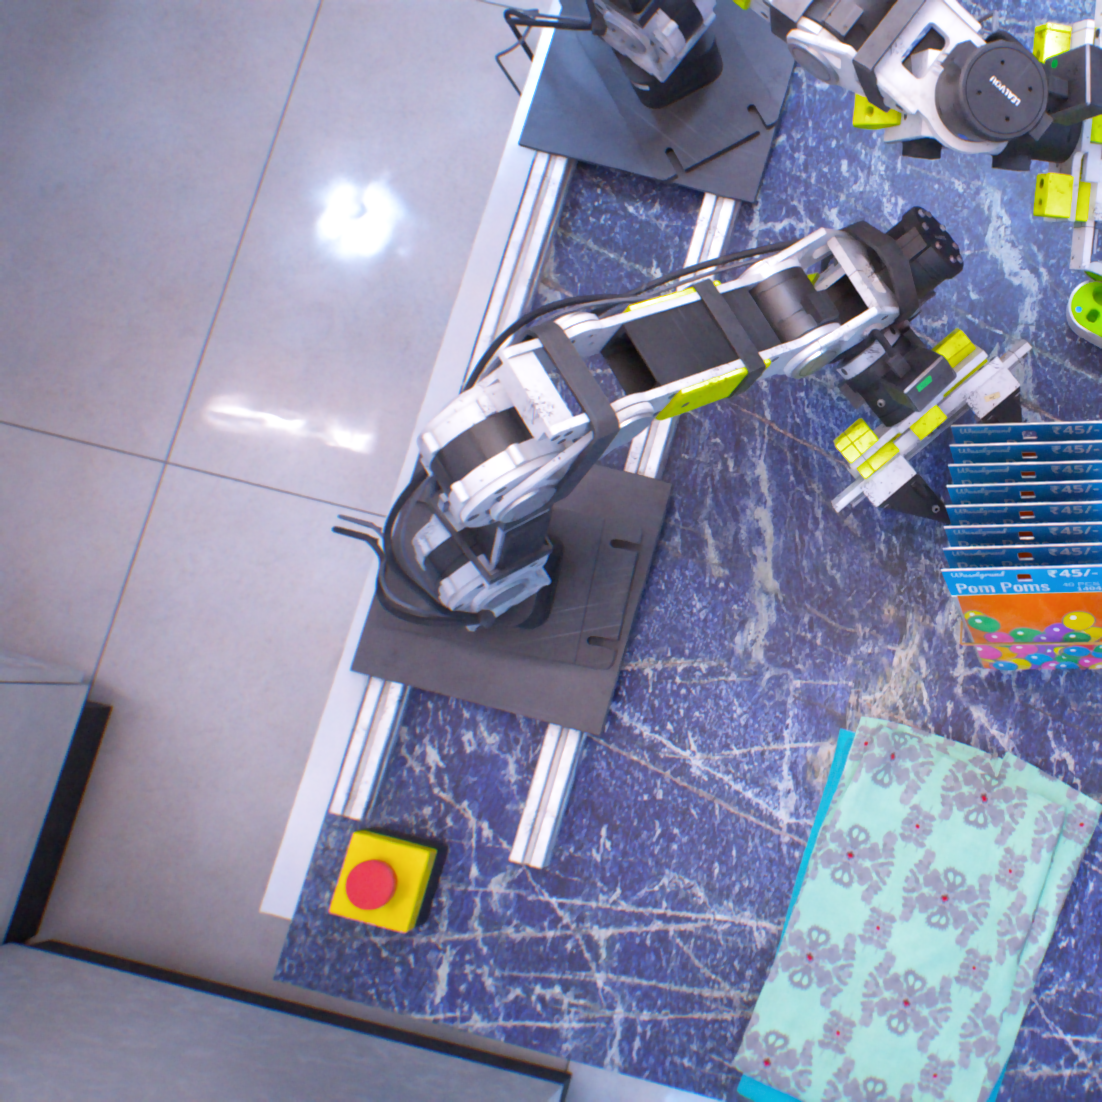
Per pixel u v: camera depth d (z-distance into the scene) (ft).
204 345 7.594
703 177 4.745
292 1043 6.410
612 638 4.462
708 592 4.640
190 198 7.723
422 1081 6.336
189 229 7.694
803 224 4.846
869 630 4.625
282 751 7.252
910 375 3.831
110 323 7.605
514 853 4.403
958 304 4.806
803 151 4.888
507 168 4.877
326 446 7.510
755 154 4.760
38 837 6.915
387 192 7.740
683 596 4.637
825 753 4.560
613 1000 4.431
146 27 7.880
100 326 7.602
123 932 7.101
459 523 3.387
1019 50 3.227
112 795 7.208
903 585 4.650
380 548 4.490
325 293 7.645
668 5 4.217
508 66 7.865
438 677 4.469
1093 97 3.331
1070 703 4.594
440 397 4.745
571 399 4.739
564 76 4.797
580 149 4.756
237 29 7.884
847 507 4.690
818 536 4.673
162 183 7.735
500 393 3.313
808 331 3.682
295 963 4.439
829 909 4.427
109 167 7.746
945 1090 4.309
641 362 3.517
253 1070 5.972
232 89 7.826
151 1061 5.796
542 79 4.795
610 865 4.497
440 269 7.673
